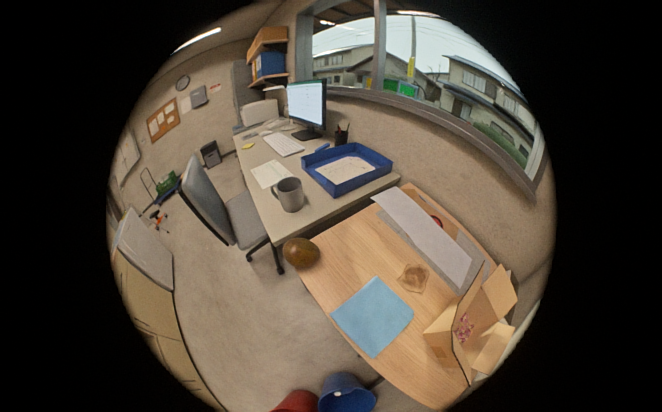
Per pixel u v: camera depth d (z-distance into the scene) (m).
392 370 0.186
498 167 0.249
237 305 0.837
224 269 1.014
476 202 0.383
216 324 0.688
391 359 0.208
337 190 0.514
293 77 0.929
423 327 0.251
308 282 0.344
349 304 0.304
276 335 0.737
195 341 0.503
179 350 0.285
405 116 0.488
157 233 1.123
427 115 0.383
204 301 0.786
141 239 0.467
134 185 0.899
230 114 1.949
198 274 0.931
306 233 0.497
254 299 0.892
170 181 1.547
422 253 0.393
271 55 0.737
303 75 0.910
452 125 0.323
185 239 1.150
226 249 1.142
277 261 1.024
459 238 0.423
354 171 0.647
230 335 0.661
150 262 0.518
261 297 0.910
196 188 0.422
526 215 0.170
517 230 0.220
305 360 0.633
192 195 0.380
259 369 0.527
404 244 0.417
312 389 0.468
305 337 0.749
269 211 0.493
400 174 0.670
